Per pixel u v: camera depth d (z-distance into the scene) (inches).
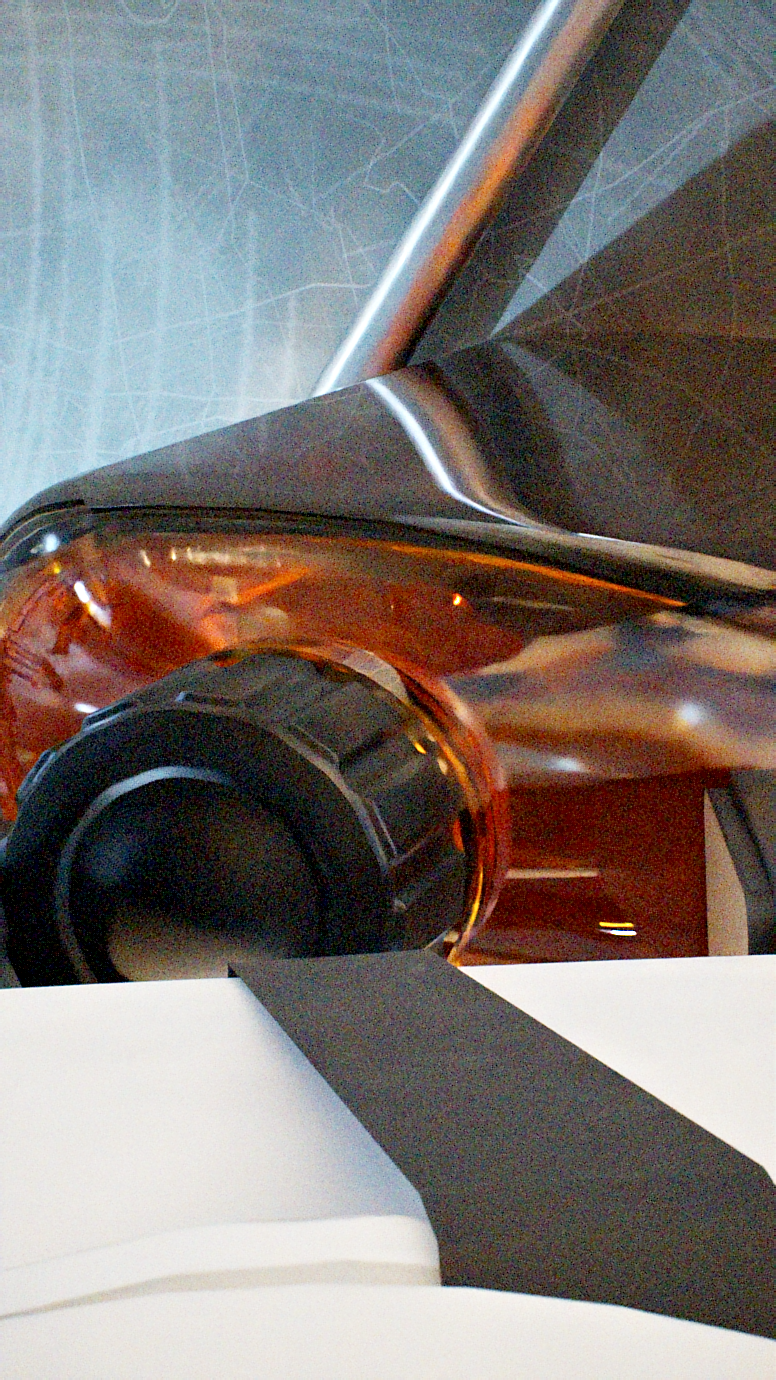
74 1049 8.08
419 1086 6.46
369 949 10.67
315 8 18.93
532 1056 6.80
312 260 19.16
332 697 11.02
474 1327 4.14
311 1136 7.22
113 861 10.83
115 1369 4.05
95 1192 6.97
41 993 8.94
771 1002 8.31
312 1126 7.29
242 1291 4.25
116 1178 7.04
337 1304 4.19
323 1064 6.88
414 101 18.86
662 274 18.64
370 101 18.93
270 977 8.68
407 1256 5.11
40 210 19.56
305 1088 7.58
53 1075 7.85
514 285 18.87
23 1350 4.15
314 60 18.98
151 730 10.75
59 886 10.92
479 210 18.27
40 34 19.39
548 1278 5.06
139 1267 5.14
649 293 18.67
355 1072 6.72
